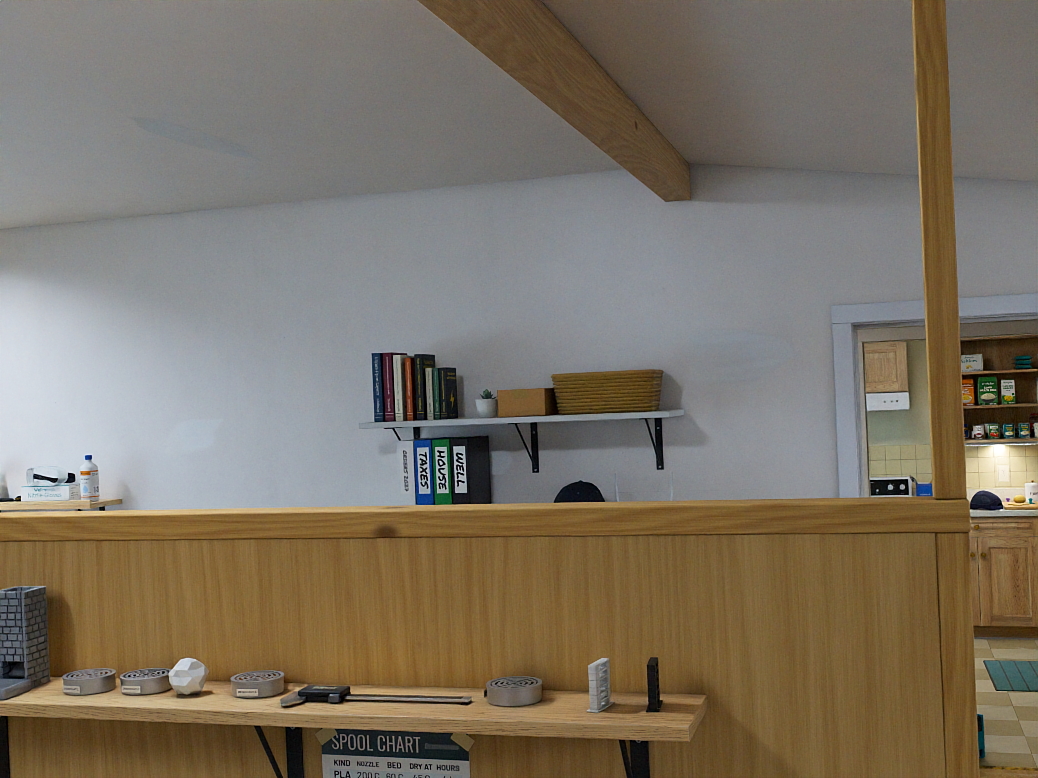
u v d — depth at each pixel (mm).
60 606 1826
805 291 3988
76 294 4777
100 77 2749
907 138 3330
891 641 1489
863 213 3934
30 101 2931
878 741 1494
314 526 1702
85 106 3001
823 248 3970
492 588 1633
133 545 1789
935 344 1480
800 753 1521
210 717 1587
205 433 4621
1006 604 8539
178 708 1601
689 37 2505
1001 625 8549
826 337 3971
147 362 4690
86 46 2513
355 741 1690
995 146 3325
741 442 4053
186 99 2976
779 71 2719
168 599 1774
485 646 1637
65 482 4776
